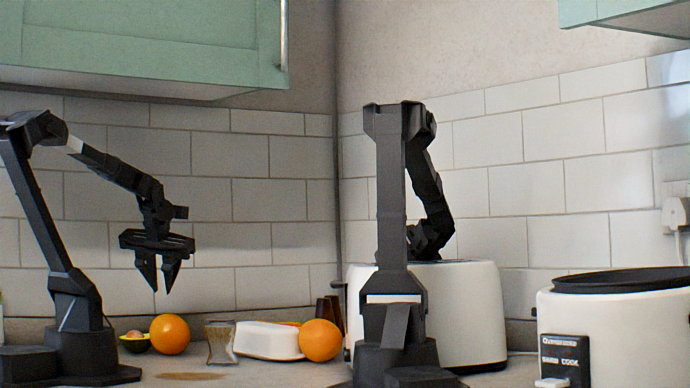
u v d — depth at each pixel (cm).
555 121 167.1
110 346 133.3
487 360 144.3
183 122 192.7
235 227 195.8
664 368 99.5
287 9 179.5
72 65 147.2
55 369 124.4
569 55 167.4
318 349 156.8
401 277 131.7
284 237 203.6
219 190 195.1
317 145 214.8
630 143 153.5
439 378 113.4
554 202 164.7
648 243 147.7
